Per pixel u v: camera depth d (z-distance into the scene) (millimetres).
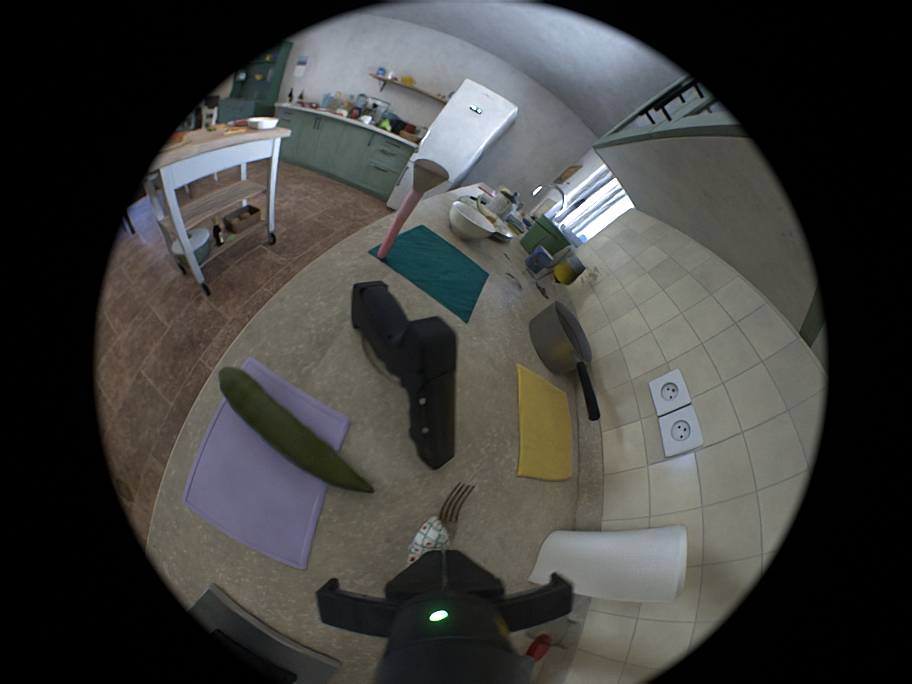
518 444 287
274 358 144
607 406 382
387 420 196
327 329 192
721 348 161
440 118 961
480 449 245
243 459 90
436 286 327
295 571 70
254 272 782
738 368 121
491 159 1656
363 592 91
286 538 83
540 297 614
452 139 1160
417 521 162
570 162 1408
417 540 137
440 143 1206
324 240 1226
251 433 105
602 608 115
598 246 620
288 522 92
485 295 406
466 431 245
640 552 103
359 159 1380
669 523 137
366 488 138
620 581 89
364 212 1651
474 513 199
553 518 262
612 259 529
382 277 268
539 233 727
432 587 66
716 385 160
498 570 171
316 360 173
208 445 70
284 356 151
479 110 856
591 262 631
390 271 282
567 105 764
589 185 994
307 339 174
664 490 179
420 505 173
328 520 116
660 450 225
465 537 178
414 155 1331
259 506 82
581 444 389
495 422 279
